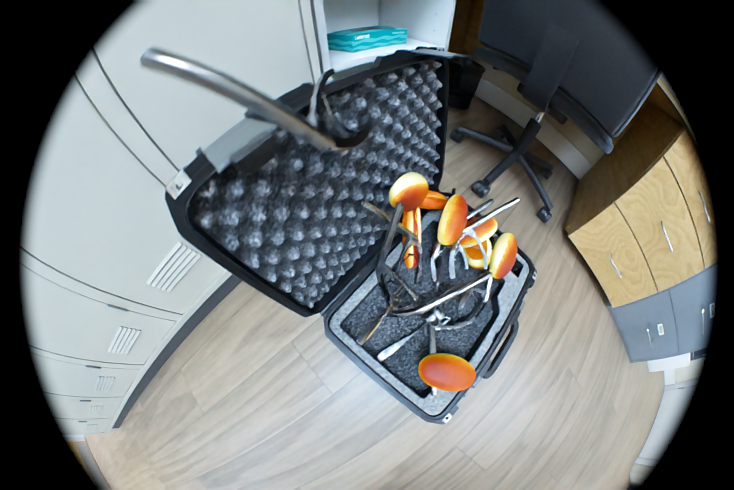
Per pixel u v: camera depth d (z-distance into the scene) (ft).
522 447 1.215
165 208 0.754
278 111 0.361
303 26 0.537
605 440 0.858
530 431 1.273
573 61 0.418
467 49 2.197
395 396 1.238
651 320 0.824
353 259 1.486
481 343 1.351
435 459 1.291
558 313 1.686
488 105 3.015
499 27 0.637
